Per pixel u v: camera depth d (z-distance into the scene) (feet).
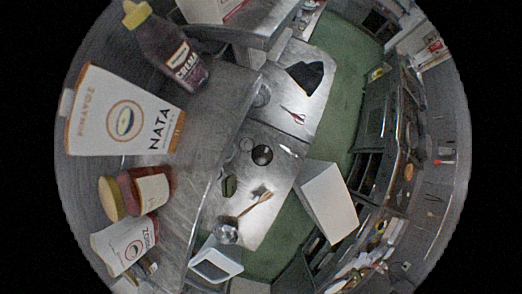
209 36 0.575
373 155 3.755
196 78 0.580
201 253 2.692
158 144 0.511
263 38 0.500
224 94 0.696
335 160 5.280
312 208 2.730
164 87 0.697
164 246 0.649
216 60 0.705
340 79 5.443
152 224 0.576
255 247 2.307
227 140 0.687
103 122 0.189
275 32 0.506
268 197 2.345
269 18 0.483
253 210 2.344
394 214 2.275
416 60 2.469
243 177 2.368
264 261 5.055
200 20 0.454
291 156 2.389
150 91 0.623
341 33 5.615
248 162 2.380
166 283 0.619
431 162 1.871
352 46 5.575
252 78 0.701
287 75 2.386
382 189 2.525
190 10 0.369
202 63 0.562
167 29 0.254
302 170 3.782
